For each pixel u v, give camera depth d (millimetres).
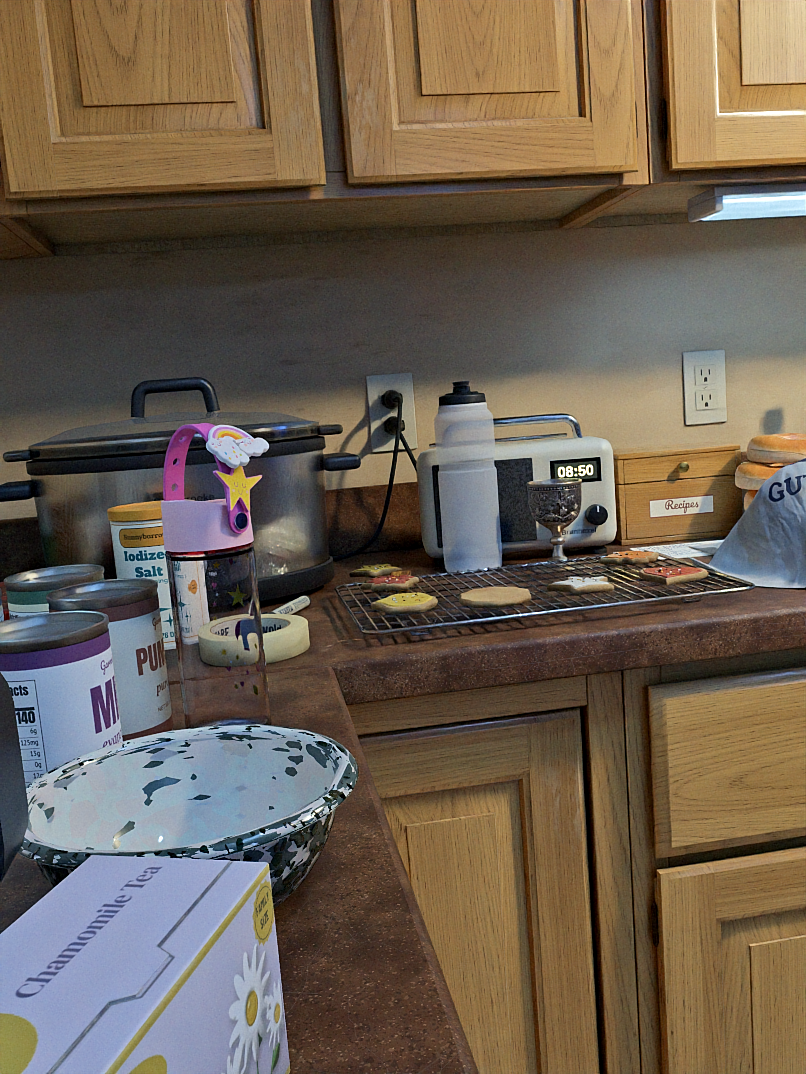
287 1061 339
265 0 1082
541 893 978
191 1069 267
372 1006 376
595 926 1005
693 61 1168
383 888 466
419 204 1287
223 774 523
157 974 269
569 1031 1003
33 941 290
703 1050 1003
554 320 1515
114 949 282
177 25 1072
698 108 1176
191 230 1343
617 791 975
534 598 1008
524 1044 1006
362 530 1487
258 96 1103
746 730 964
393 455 1409
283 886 422
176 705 787
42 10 1051
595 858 982
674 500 1377
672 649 927
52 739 556
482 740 947
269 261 1435
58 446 1096
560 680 950
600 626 934
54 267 1388
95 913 303
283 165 1108
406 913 442
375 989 386
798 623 945
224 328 1436
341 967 403
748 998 1008
